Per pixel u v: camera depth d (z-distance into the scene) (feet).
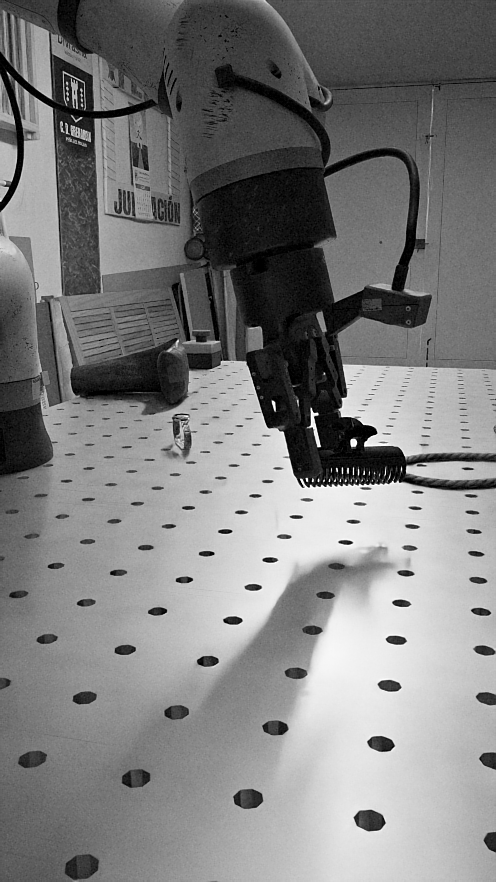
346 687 1.290
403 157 1.876
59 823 0.973
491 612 1.568
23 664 1.366
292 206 1.766
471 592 1.665
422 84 19.403
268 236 1.766
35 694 1.270
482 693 1.274
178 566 1.814
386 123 19.867
